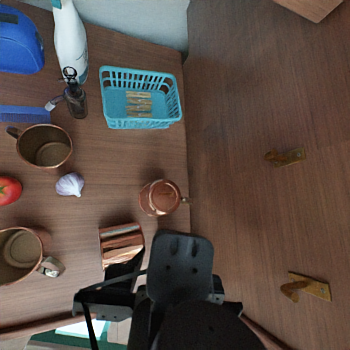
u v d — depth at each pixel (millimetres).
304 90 246
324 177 219
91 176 471
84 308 174
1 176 375
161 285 133
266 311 287
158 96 585
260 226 305
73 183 407
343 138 203
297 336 242
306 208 237
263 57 313
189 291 136
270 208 288
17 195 382
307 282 230
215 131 442
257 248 309
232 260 366
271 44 299
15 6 483
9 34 365
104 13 584
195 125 541
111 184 485
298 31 257
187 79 608
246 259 331
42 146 441
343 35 208
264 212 299
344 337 197
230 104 392
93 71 526
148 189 431
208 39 489
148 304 170
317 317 221
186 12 638
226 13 418
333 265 208
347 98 202
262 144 308
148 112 561
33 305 382
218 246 412
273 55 294
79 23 393
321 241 220
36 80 467
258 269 305
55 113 468
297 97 254
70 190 408
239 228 352
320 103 227
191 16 598
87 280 424
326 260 214
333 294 207
